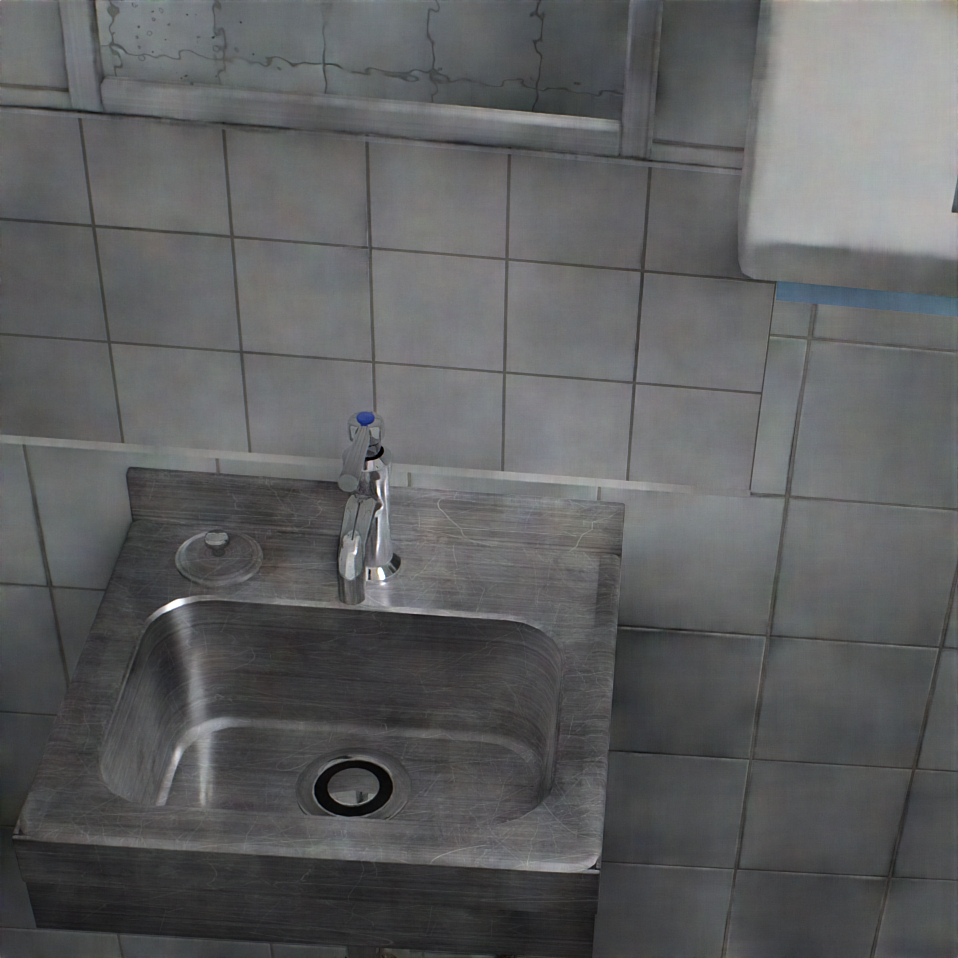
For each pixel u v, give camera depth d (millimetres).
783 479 1516
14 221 1320
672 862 1813
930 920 1891
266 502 1489
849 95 1164
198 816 1271
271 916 1302
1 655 1594
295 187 1317
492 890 1293
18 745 1665
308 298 1377
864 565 1580
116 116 1272
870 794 1765
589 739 1379
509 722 1529
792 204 1212
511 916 1315
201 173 1305
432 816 1464
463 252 1360
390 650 1481
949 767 1746
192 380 1418
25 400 1421
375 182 1318
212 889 1278
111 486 1483
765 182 1202
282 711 1510
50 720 1647
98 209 1318
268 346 1402
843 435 1490
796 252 1246
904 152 1192
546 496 1514
